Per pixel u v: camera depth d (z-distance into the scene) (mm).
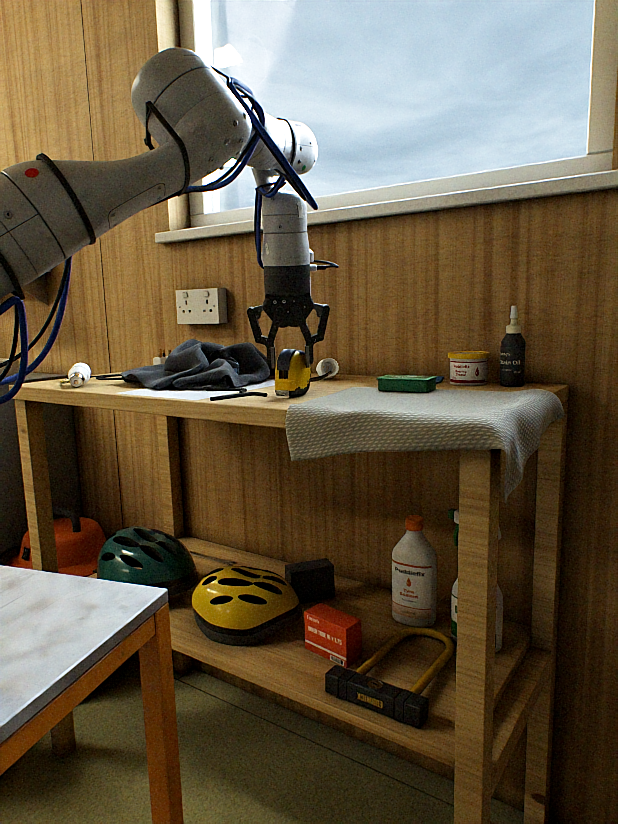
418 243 1202
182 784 1352
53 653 569
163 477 1679
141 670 695
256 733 1510
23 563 1646
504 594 1211
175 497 1683
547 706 1150
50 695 521
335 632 1068
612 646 1108
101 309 1789
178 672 1772
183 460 1686
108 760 1431
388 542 1347
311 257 1014
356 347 1318
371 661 1045
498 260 1119
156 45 1512
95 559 1679
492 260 1125
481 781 806
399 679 1027
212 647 1140
